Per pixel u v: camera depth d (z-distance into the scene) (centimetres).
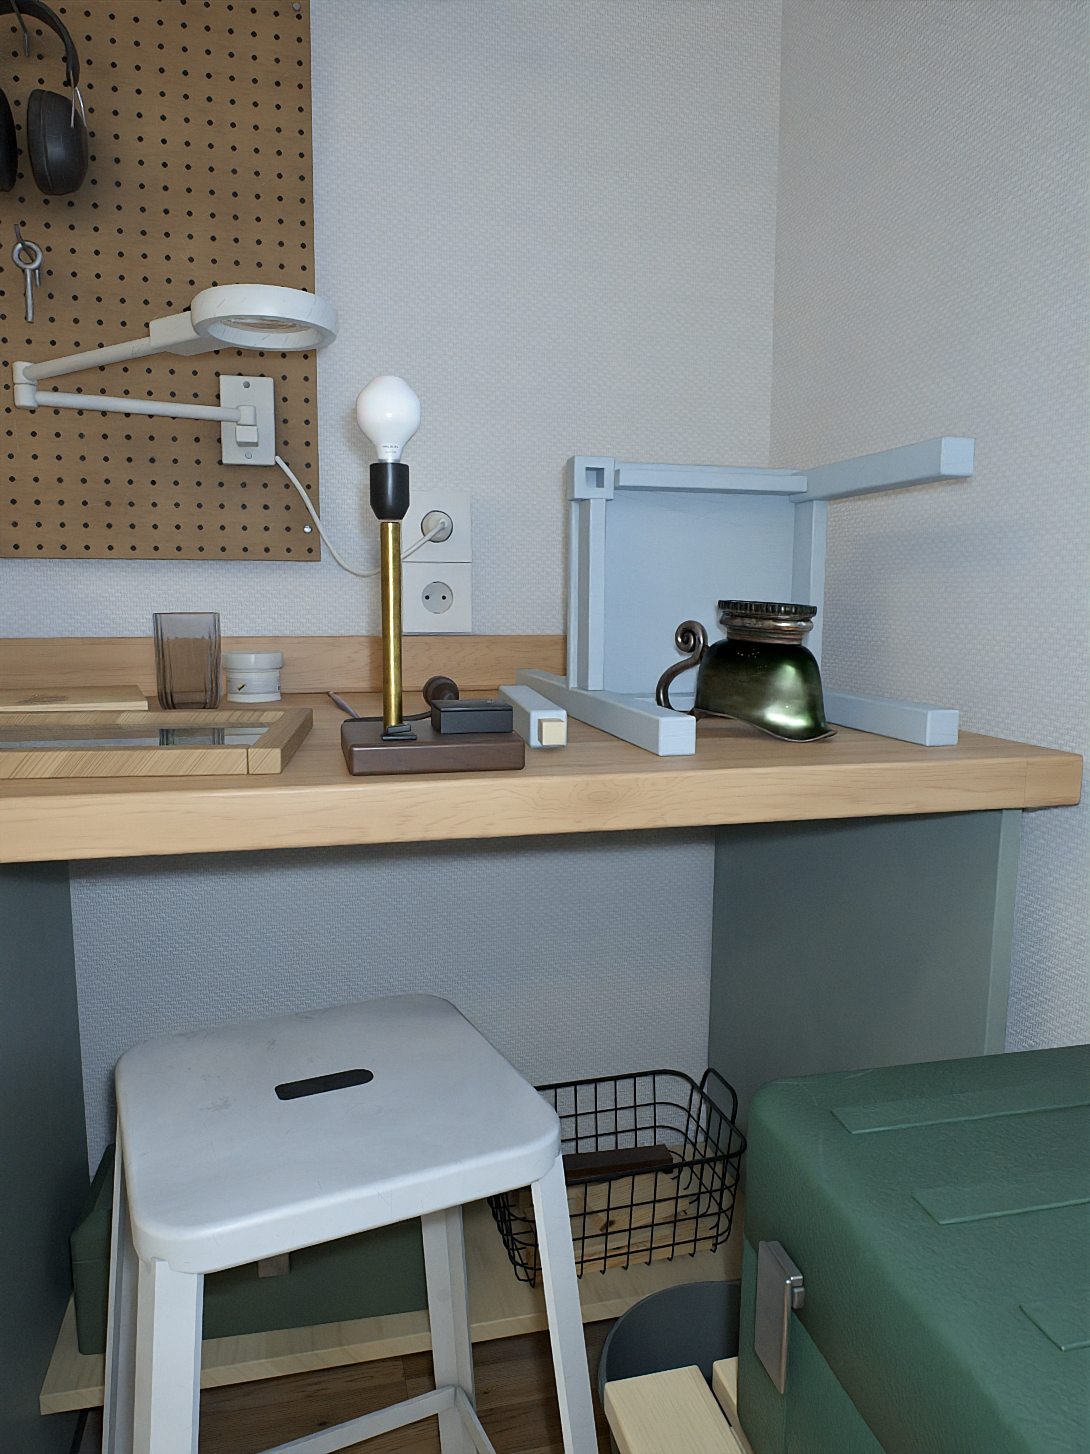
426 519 119.4
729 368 130.6
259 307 74.0
